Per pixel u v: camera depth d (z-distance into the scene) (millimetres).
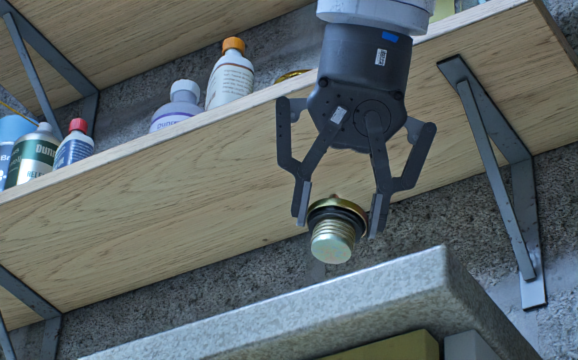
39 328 1675
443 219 1425
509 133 1375
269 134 1396
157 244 1547
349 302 735
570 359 1248
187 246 1547
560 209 1351
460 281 725
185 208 1494
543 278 1310
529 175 1391
